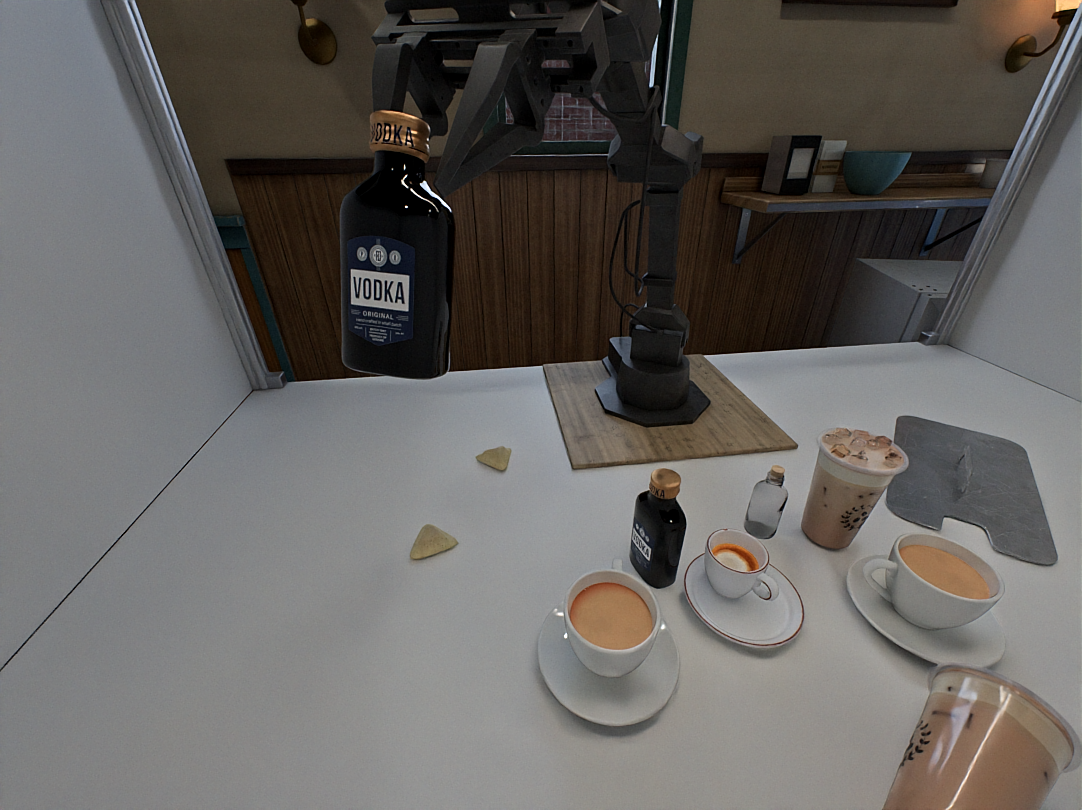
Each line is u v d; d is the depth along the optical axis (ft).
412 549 1.845
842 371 3.279
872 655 1.472
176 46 4.106
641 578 1.738
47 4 1.792
